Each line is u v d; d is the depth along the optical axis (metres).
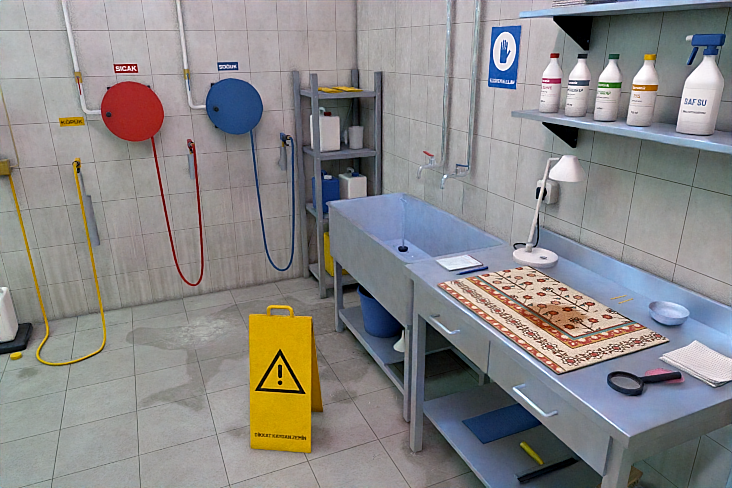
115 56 3.141
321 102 3.719
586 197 1.980
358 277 2.754
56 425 2.503
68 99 3.116
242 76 3.457
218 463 2.264
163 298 3.718
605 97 1.665
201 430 2.460
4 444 2.385
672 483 1.815
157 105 3.173
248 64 3.449
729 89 1.454
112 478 2.191
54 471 2.230
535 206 2.245
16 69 2.972
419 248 3.136
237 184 3.669
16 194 3.165
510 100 2.292
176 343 3.188
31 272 3.332
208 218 3.664
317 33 3.559
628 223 1.824
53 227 3.300
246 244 3.833
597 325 1.585
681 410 1.227
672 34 1.580
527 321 1.612
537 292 1.800
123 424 2.505
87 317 3.507
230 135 3.546
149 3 3.124
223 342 3.194
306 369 2.266
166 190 3.496
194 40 3.280
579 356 1.429
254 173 3.691
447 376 2.844
